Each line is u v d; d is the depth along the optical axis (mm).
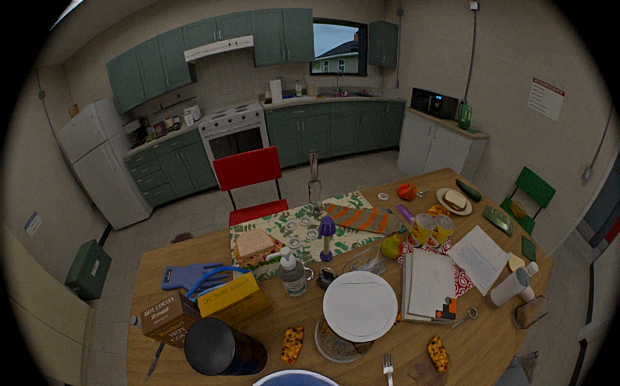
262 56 1583
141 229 1717
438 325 364
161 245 1532
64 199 836
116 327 794
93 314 779
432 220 519
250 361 254
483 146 1354
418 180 868
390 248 510
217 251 591
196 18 1119
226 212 1880
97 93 977
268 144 2035
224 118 1652
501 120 1080
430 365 290
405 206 723
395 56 1992
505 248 497
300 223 666
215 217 1828
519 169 1049
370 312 192
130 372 224
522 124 869
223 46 1280
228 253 585
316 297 468
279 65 1952
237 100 2071
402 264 523
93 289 883
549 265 365
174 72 1288
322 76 2238
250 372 268
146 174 1613
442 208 631
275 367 328
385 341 361
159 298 435
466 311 371
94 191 1215
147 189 1721
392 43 1840
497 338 277
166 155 1614
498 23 531
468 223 622
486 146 1363
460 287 428
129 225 1779
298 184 2197
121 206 1534
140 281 471
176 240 1586
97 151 1029
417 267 461
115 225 1608
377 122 2376
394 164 2512
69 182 927
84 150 911
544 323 561
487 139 1309
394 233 619
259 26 1324
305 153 2324
